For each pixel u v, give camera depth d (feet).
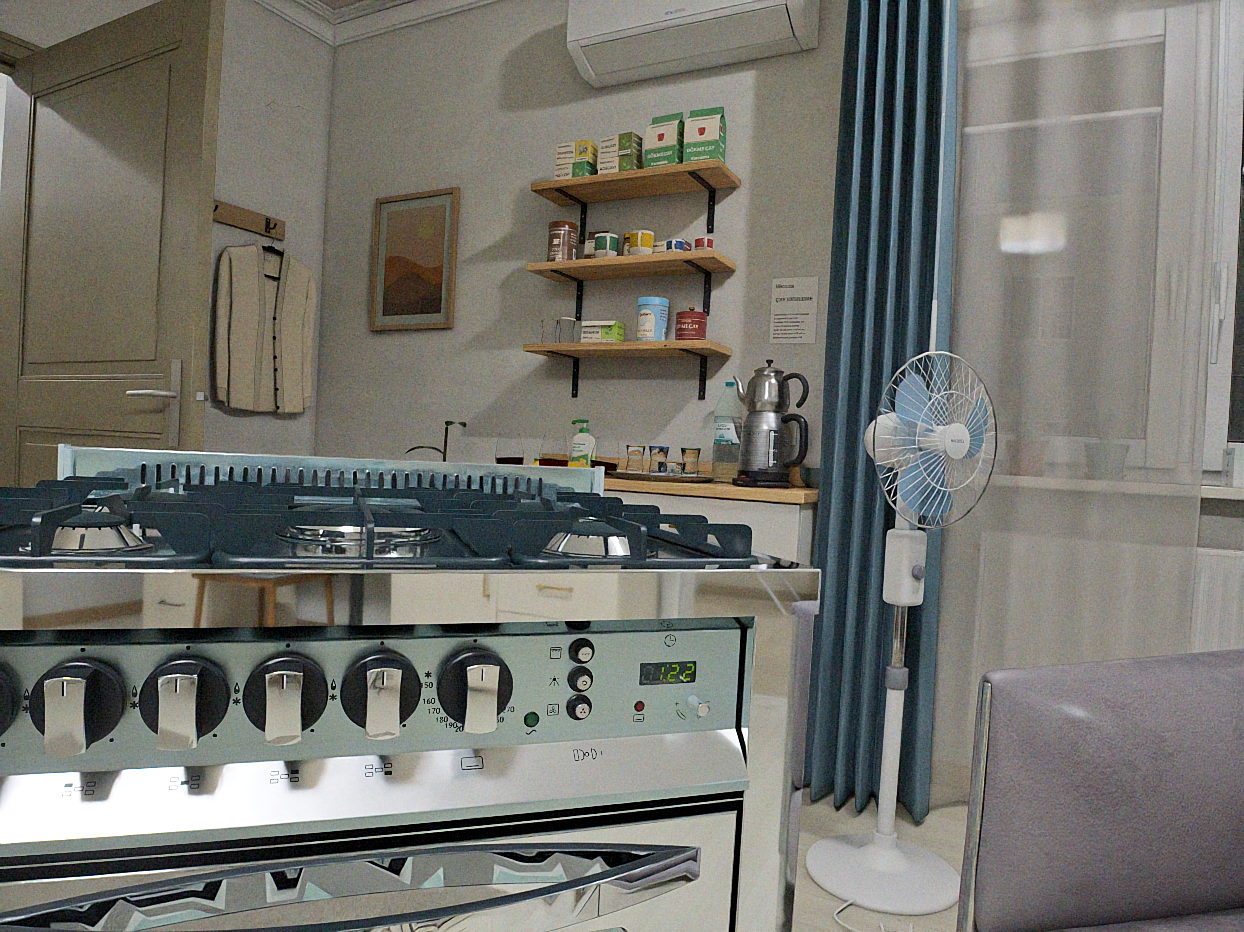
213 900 1.687
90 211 7.262
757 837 2.128
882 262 7.134
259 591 1.684
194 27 6.532
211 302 10.179
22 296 7.836
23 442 7.858
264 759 1.762
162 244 6.757
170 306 6.665
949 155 6.662
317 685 1.751
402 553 2.276
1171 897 2.753
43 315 7.649
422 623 1.800
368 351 11.280
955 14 6.672
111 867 1.646
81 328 7.327
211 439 10.304
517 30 10.079
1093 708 2.824
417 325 10.763
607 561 2.099
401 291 10.942
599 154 9.018
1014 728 2.783
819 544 7.370
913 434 5.779
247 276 10.383
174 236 6.641
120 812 1.615
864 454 6.992
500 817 1.956
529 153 9.999
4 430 7.997
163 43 6.735
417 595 1.794
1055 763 2.757
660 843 2.034
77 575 1.568
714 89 8.850
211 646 1.716
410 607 1.790
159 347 6.775
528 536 2.132
